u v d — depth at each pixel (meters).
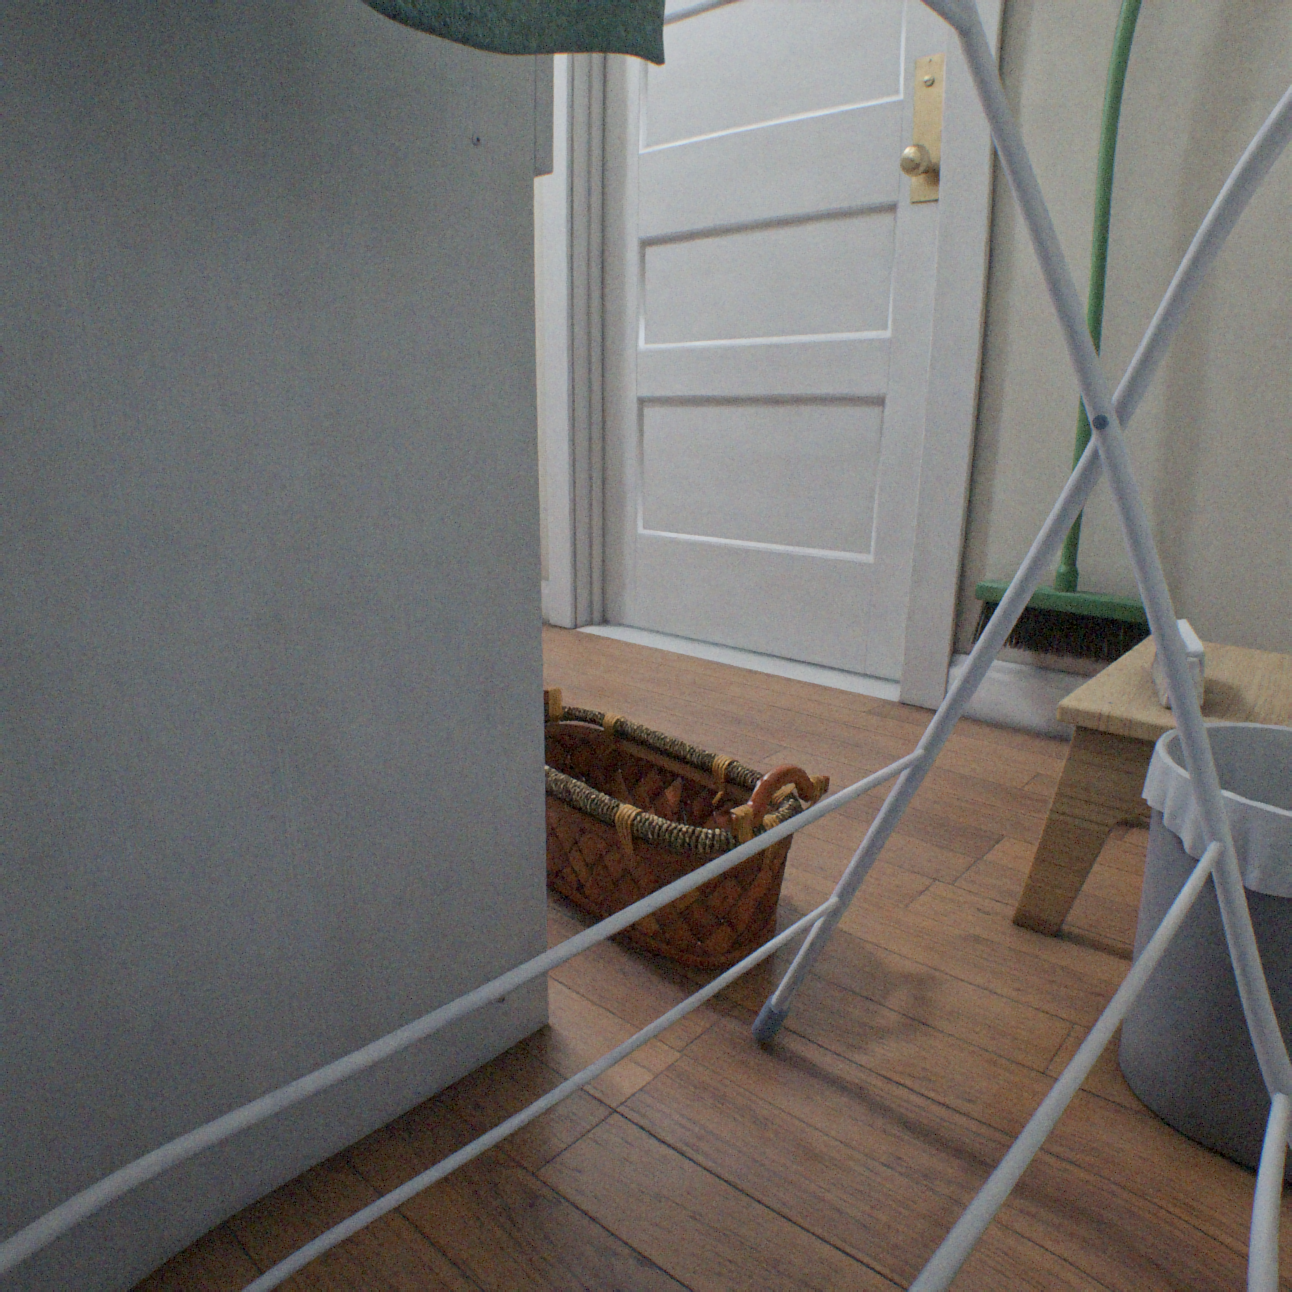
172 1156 0.241
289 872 0.537
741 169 1.771
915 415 1.632
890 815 0.602
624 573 2.186
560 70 1.897
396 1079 0.629
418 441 0.553
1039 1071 0.690
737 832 0.767
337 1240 0.357
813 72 1.640
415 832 0.605
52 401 0.395
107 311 0.406
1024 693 1.494
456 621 0.600
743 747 1.403
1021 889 0.979
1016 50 1.320
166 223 0.418
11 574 0.395
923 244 1.562
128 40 0.396
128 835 0.458
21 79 0.373
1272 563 1.231
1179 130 1.205
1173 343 1.263
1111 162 1.219
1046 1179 0.581
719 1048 0.721
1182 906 0.384
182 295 0.431
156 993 0.482
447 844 0.628
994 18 1.314
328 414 0.505
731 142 1.774
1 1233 0.448
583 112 1.936
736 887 0.801
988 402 1.463
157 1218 0.503
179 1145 0.244
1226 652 1.019
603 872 0.877
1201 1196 0.569
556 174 1.961
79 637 0.424
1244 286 1.189
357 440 0.522
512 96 0.558
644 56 0.415
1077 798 0.844
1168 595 0.450
